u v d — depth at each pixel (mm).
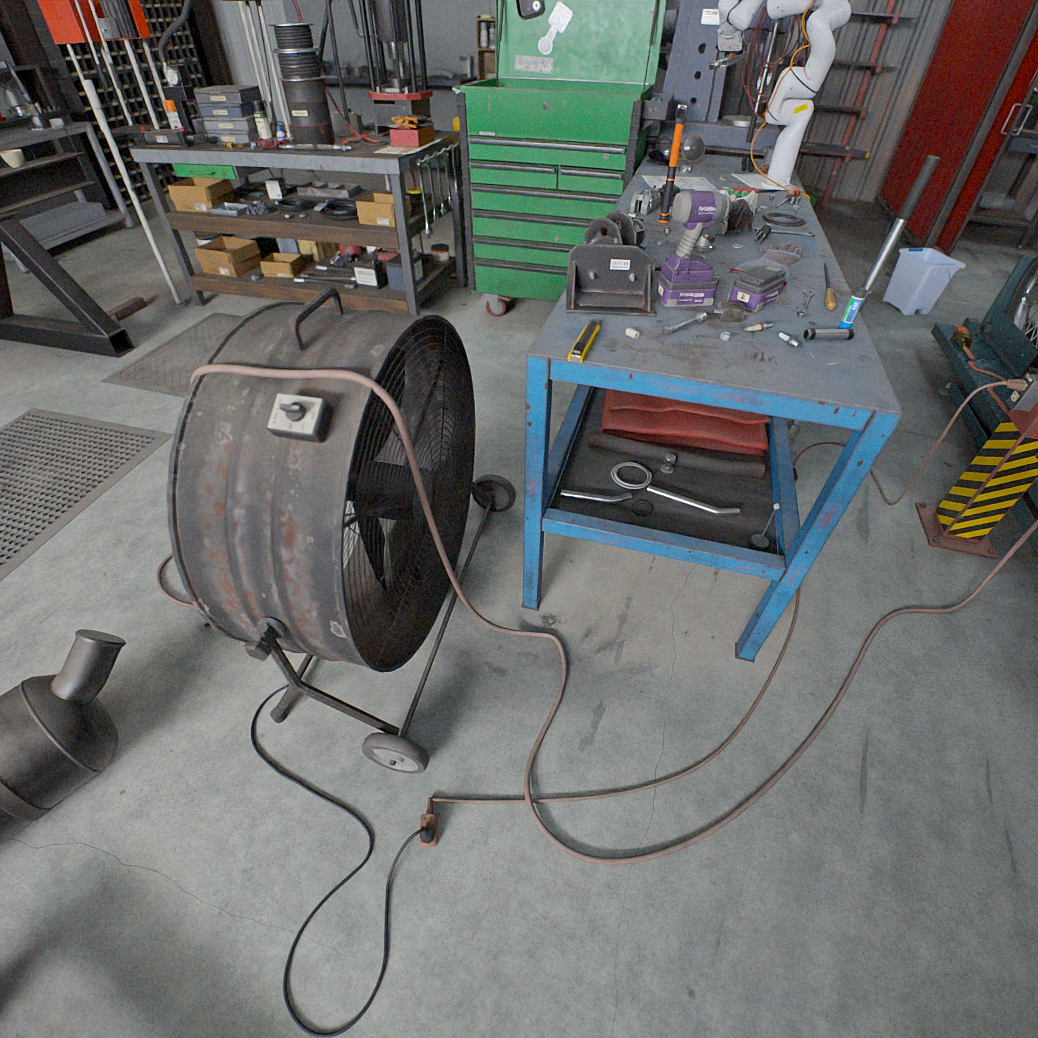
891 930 1097
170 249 4166
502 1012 1005
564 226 2710
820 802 1290
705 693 1500
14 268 3917
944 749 1382
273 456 930
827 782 1324
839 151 4864
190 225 2969
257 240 3638
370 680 1517
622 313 1211
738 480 1595
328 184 3296
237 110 2608
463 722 1432
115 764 1328
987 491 1758
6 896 1109
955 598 1747
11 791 1076
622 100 2274
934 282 3255
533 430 1210
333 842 1217
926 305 3379
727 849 1216
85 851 1183
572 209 2643
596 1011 1007
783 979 1041
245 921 1101
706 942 1088
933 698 1488
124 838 1207
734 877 1175
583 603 1721
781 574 1302
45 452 2245
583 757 1369
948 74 3767
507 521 1985
